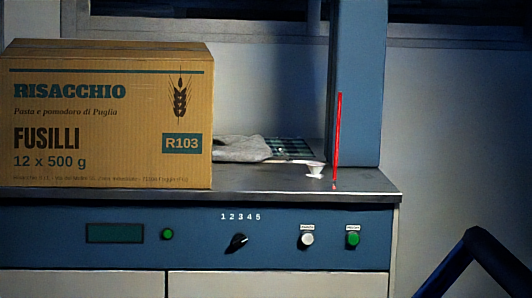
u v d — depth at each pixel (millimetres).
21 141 2150
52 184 2171
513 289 912
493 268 966
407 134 2846
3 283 2214
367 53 2412
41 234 2205
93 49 2256
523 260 2938
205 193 2200
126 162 2179
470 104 2847
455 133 2857
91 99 2149
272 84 2790
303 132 2820
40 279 2219
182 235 2232
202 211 2226
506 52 2831
